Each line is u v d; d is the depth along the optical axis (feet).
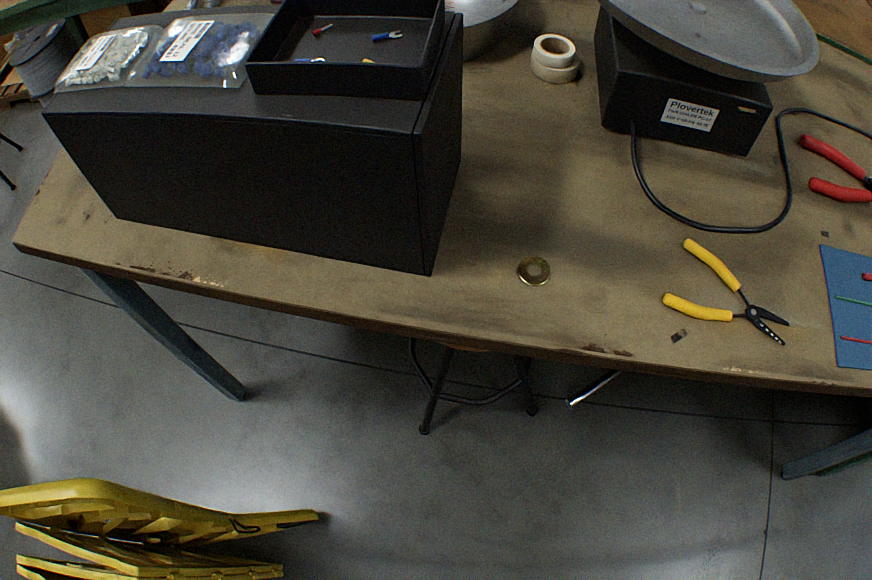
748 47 1.654
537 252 1.828
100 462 4.144
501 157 2.030
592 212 1.906
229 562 3.318
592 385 4.430
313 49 1.342
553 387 4.540
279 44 1.345
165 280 1.826
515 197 1.939
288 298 1.759
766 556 3.636
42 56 4.475
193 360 3.526
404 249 1.660
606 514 3.987
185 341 3.389
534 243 1.843
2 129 6.652
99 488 1.743
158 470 4.153
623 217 1.895
